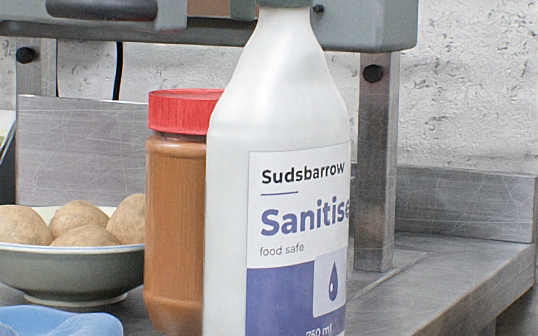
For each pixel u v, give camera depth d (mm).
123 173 1105
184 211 847
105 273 917
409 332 904
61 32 1093
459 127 1266
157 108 856
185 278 852
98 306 951
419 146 1284
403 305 978
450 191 1250
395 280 1061
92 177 1117
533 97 1235
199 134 840
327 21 1007
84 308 944
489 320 1097
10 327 813
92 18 811
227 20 1037
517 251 1191
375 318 938
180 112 844
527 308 1265
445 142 1273
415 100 1280
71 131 1120
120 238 970
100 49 1405
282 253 755
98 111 1108
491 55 1252
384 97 1052
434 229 1260
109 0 805
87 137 1115
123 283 934
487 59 1253
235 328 755
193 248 848
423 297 1005
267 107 746
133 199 974
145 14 815
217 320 760
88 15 810
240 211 747
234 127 745
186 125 842
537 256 1254
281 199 751
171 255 855
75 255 895
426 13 1267
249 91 751
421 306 977
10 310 856
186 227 848
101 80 1404
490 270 1108
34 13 952
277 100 750
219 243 755
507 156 1251
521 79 1244
